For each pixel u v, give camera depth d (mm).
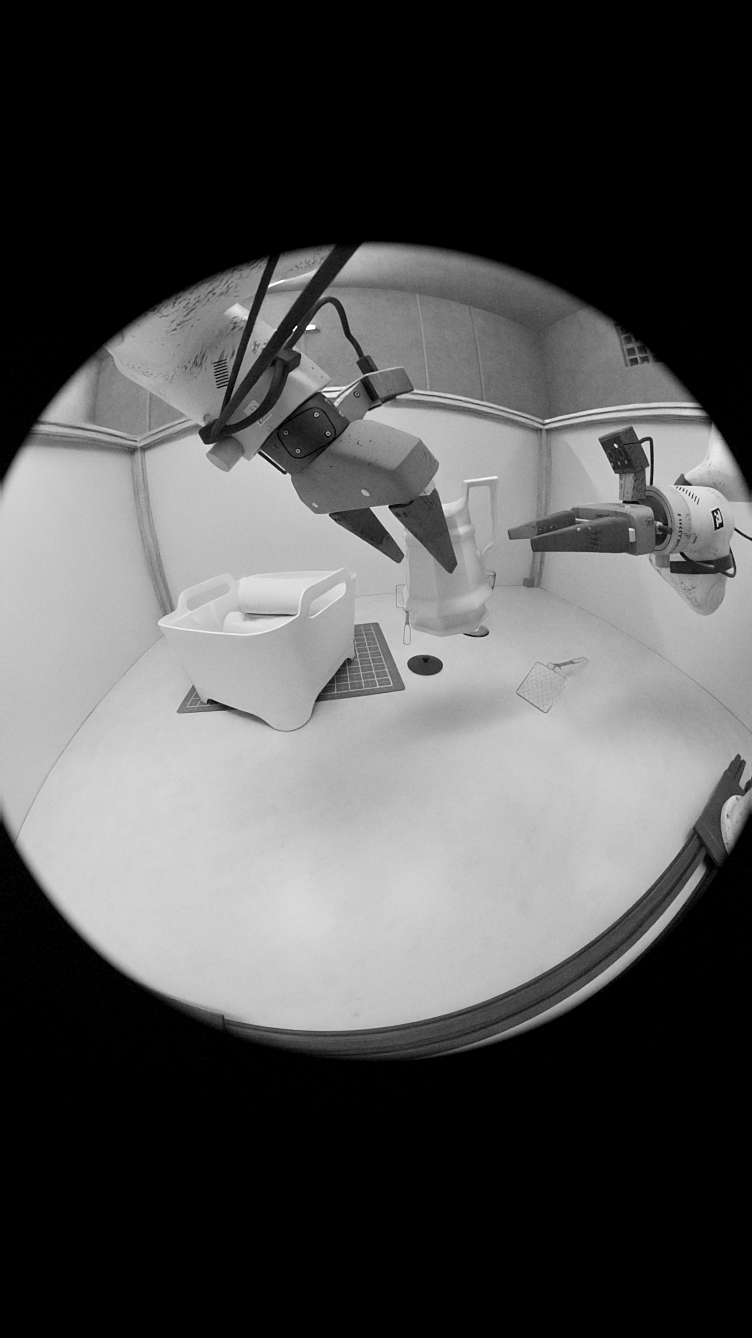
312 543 803
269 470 656
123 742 328
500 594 899
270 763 323
